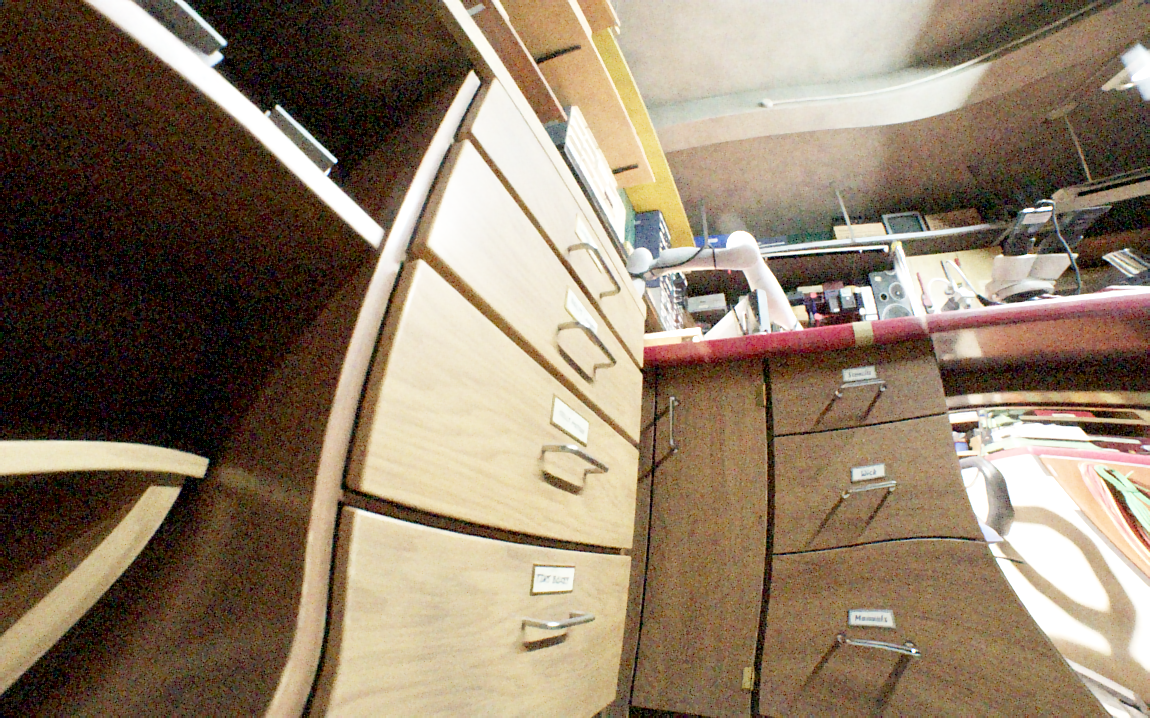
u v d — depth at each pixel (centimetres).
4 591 26.4
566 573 45.7
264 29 36.1
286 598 19.7
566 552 46.7
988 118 218.8
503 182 43.7
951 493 54.8
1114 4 167.1
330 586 22.2
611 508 60.4
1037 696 45.0
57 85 18.7
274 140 21.2
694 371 87.8
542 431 45.0
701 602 66.9
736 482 74.5
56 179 24.9
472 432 34.6
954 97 190.0
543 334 47.4
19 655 24.0
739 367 84.0
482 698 28.7
